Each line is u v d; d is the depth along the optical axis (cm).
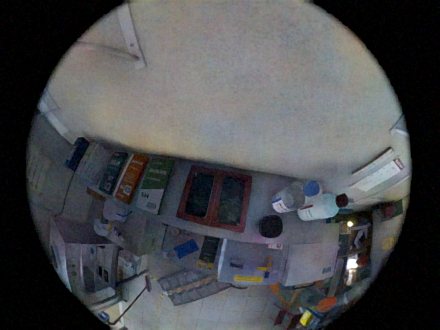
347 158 23.4
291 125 21.6
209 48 11.9
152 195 37.2
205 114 24.5
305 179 41.1
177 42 11.0
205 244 85.6
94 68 11.8
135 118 28.1
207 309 106.1
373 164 18.7
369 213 77.0
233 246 56.0
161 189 38.1
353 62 5.5
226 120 25.0
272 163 36.5
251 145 31.0
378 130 11.0
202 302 113.0
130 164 42.8
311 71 10.9
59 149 48.1
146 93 20.3
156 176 40.2
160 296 113.2
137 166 42.2
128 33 7.5
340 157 24.3
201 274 126.4
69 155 32.7
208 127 28.1
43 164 30.1
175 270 138.1
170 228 92.6
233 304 110.2
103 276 60.6
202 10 6.3
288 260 52.2
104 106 23.5
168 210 37.7
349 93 10.2
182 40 10.7
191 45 11.5
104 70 13.3
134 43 9.6
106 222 55.4
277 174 42.5
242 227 34.7
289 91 15.4
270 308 99.3
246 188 40.2
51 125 33.0
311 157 28.7
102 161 43.7
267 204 37.8
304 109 17.3
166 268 138.7
